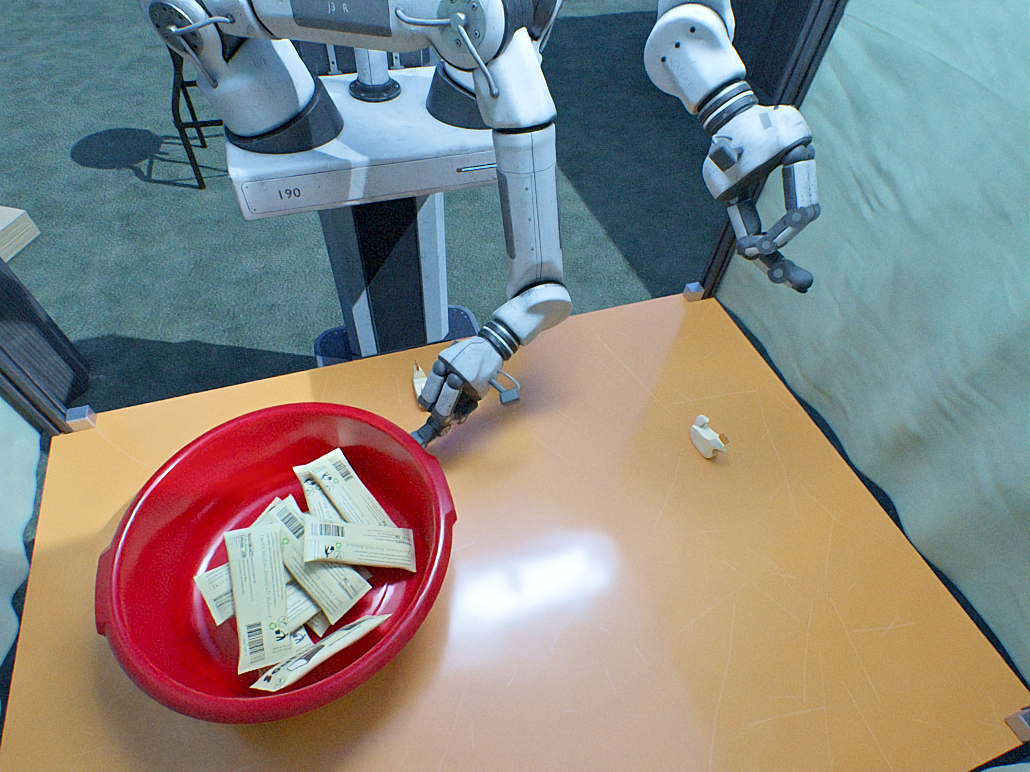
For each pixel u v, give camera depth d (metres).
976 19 0.649
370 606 0.759
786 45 2.905
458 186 0.958
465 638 0.744
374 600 0.764
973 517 0.765
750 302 1.109
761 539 0.855
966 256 0.716
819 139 0.872
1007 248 0.673
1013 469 0.703
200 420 0.929
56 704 0.673
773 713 0.710
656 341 1.099
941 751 0.695
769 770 0.673
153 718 0.670
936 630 0.786
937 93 0.706
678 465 0.928
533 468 0.909
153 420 0.924
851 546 0.856
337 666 0.714
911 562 0.846
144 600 0.664
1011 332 0.677
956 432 0.781
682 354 1.081
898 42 0.733
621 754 0.674
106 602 0.613
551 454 0.927
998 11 0.628
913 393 0.818
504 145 0.683
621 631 0.761
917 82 0.728
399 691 0.702
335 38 0.690
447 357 0.774
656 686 0.722
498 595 0.781
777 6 2.907
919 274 0.775
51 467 0.862
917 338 0.805
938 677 0.748
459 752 0.666
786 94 0.861
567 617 0.768
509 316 0.801
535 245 0.751
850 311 0.885
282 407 0.783
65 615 0.734
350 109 0.957
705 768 0.670
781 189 0.959
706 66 0.610
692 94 0.628
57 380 1.724
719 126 0.626
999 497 0.726
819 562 0.838
